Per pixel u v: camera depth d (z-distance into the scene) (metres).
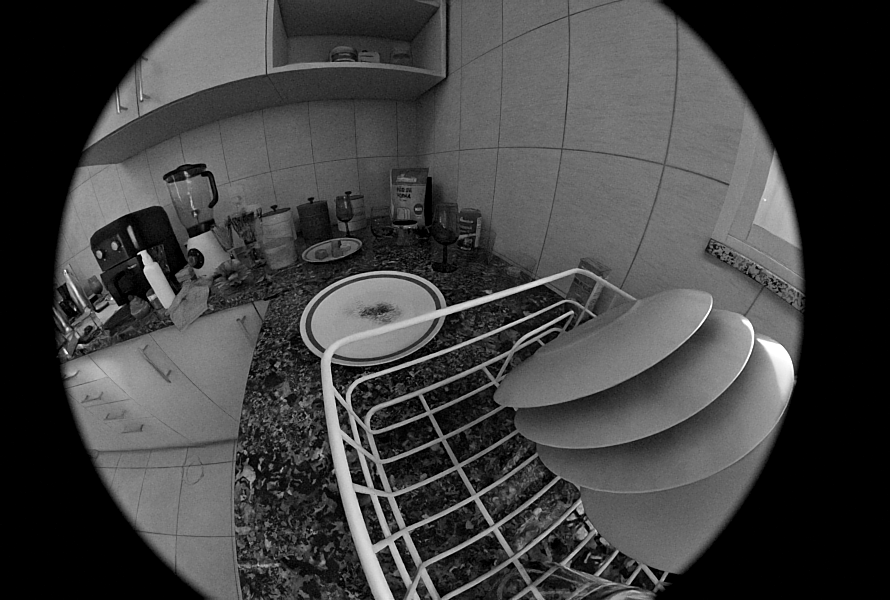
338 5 0.274
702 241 0.147
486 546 0.099
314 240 0.716
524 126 0.368
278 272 0.498
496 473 0.153
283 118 0.573
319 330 0.303
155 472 0.394
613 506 0.063
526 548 0.082
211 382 0.496
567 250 0.383
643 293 0.252
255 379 0.226
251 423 0.174
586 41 0.157
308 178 0.763
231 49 0.201
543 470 0.149
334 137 0.714
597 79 0.187
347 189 0.868
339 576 0.073
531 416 0.122
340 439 0.082
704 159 0.109
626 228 0.256
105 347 0.200
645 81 0.126
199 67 0.182
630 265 0.266
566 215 0.361
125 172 0.277
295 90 0.449
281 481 0.131
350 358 0.253
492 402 0.220
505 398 0.129
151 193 0.403
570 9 0.133
